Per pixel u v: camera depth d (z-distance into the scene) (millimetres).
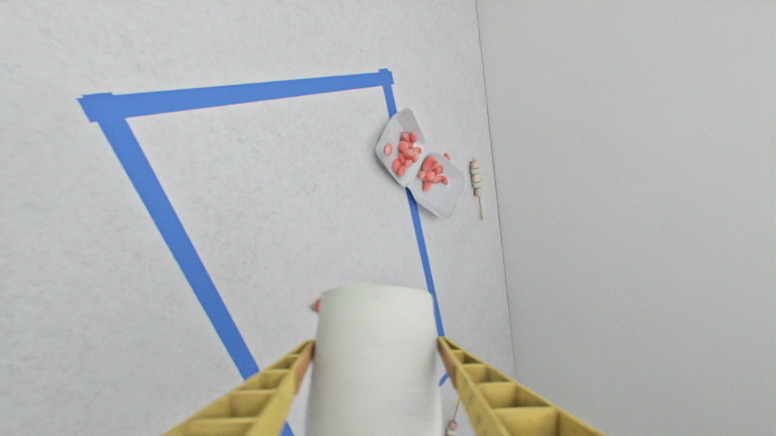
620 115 551
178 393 353
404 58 536
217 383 381
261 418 83
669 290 604
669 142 515
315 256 457
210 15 332
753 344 540
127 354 316
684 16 447
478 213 768
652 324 655
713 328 575
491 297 870
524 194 759
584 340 799
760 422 579
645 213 583
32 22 249
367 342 123
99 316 298
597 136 591
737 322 544
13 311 260
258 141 382
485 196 782
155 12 301
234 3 347
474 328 822
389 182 545
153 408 337
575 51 563
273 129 393
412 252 610
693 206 525
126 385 319
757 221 475
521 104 676
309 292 457
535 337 926
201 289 357
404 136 521
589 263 705
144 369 328
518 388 100
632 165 567
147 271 320
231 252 375
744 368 564
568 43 566
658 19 468
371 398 114
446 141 645
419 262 629
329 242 472
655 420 739
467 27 650
